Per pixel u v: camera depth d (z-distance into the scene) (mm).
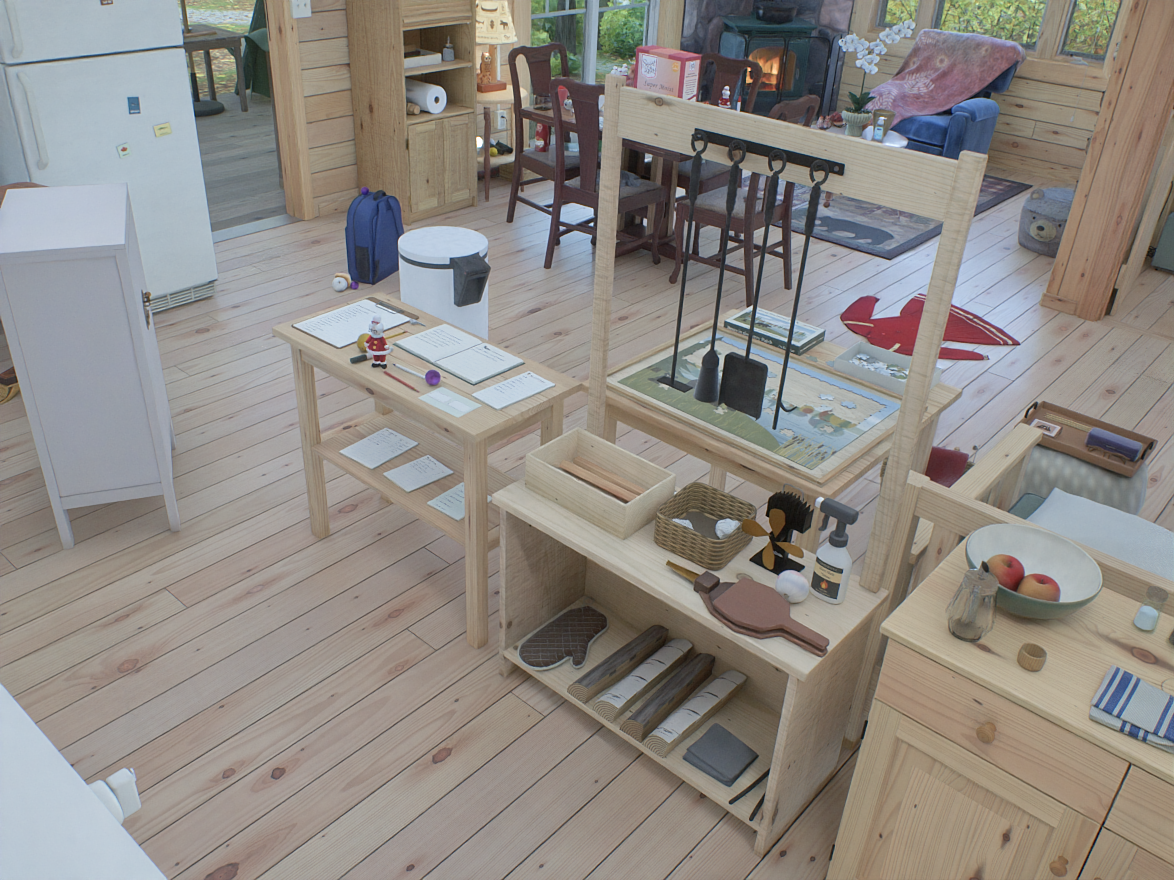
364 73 5865
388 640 2975
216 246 5664
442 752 2622
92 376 3037
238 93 8767
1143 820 1666
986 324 5149
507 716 2738
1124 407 4446
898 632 1865
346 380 2920
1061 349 4946
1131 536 2606
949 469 3537
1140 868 1702
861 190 1965
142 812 2426
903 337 4969
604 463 2655
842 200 6864
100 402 3084
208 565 3239
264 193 6495
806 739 2303
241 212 6161
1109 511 2741
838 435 2664
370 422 3349
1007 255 6086
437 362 2841
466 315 3930
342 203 6252
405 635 2997
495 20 6155
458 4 5791
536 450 2575
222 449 3840
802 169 2033
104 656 2870
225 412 4080
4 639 2912
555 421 2828
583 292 5313
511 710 2758
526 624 2848
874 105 7451
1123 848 1710
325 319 3070
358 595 3144
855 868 2166
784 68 7707
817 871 2364
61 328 2937
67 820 429
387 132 5917
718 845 2414
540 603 2863
